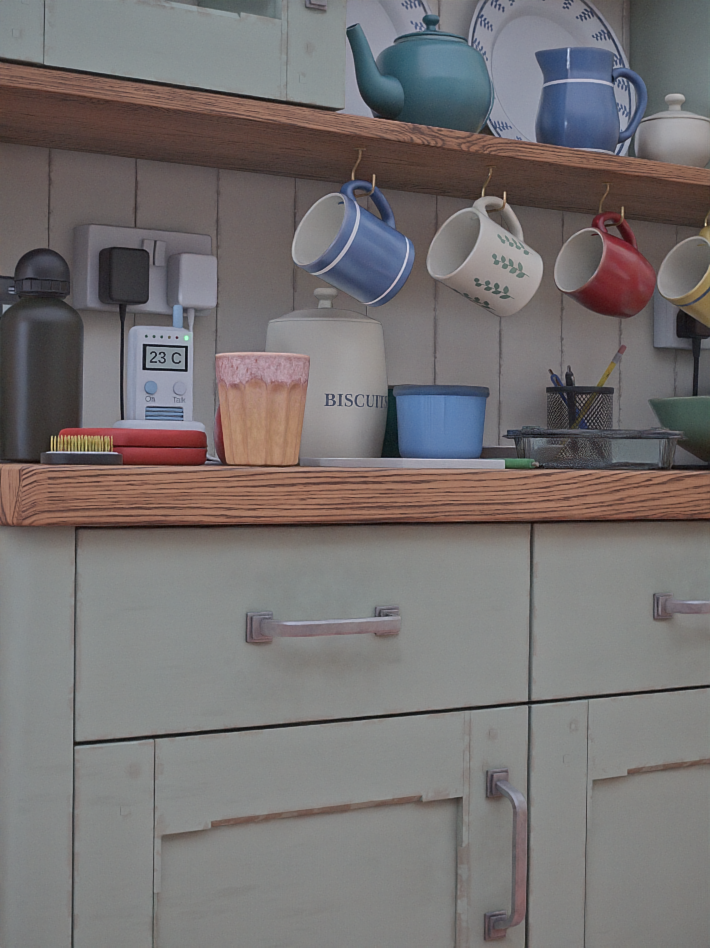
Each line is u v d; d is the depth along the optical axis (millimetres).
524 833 1545
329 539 1467
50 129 1690
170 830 1383
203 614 1398
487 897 1570
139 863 1367
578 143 1953
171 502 1351
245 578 1420
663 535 1691
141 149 1796
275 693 1438
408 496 1482
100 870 1347
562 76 1963
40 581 1316
